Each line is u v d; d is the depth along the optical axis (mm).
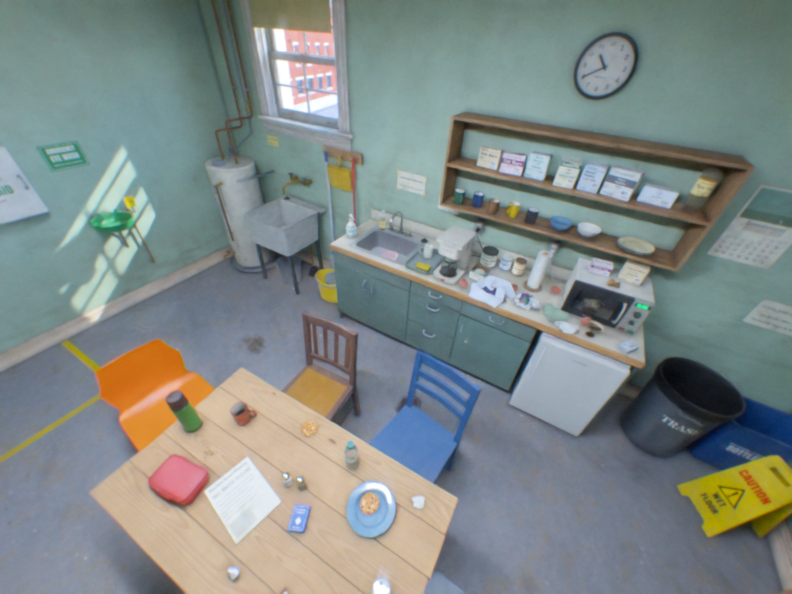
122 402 1884
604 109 1868
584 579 1798
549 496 2122
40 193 2446
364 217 3244
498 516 2013
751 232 1828
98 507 1920
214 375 2693
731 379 2307
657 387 2193
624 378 1954
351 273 2838
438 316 2577
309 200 3515
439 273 2421
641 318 1974
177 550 1215
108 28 2448
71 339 2897
